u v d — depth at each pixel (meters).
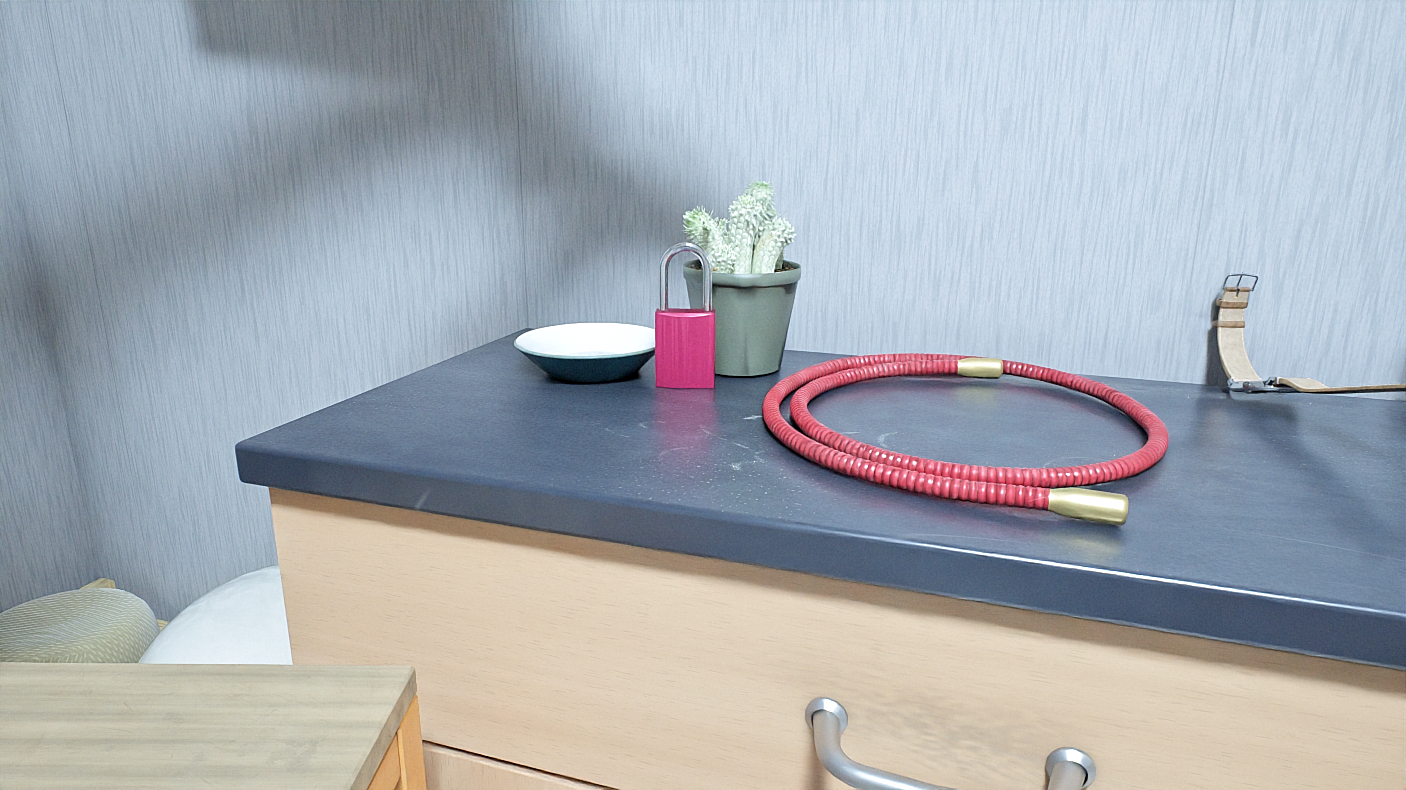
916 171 0.671
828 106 0.679
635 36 0.713
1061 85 0.625
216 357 0.948
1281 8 0.573
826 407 0.569
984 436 0.516
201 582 1.048
